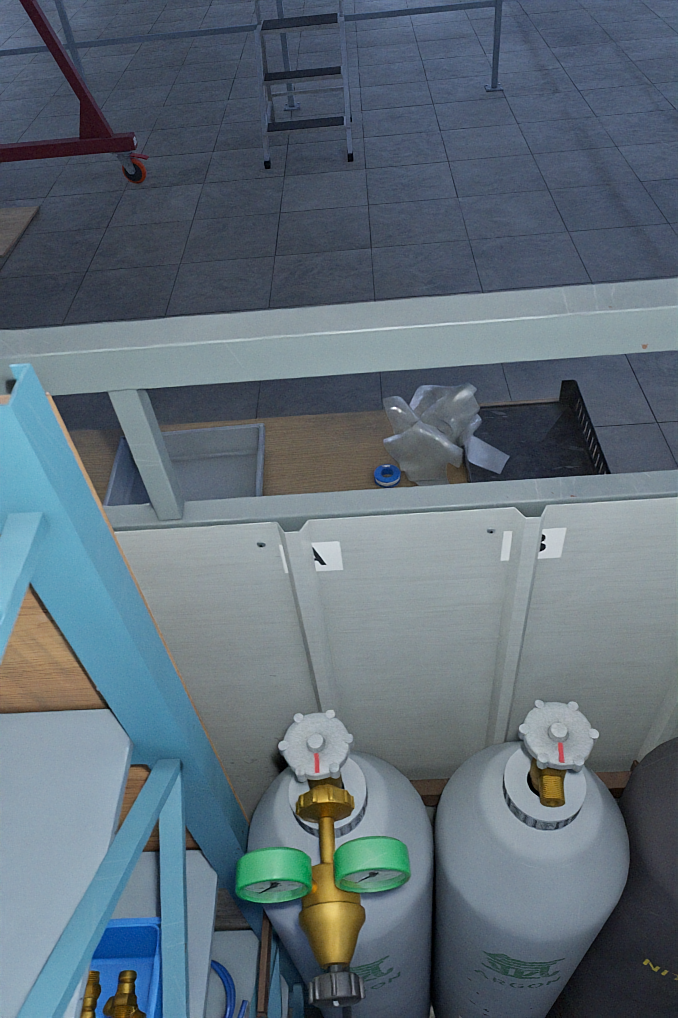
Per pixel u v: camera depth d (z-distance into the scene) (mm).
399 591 781
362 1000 990
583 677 911
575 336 554
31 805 660
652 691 937
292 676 906
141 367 573
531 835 733
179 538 717
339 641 850
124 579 561
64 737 704
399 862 577
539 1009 1080
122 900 975
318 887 628
